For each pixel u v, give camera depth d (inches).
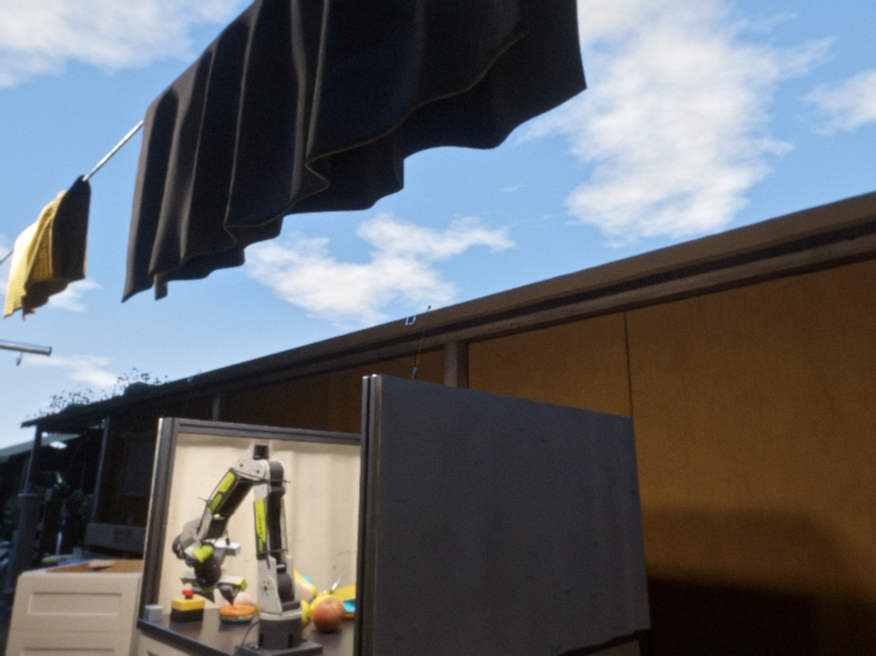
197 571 62.10
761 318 97.79
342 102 15.18
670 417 104.82
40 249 35.50
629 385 111.08
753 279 97.19
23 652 90.11
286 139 19.06
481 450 52.12
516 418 56.49
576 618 57.38
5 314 40.20
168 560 72.72
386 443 45.37
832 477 87.26
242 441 82.09
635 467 69.61
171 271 23.45
